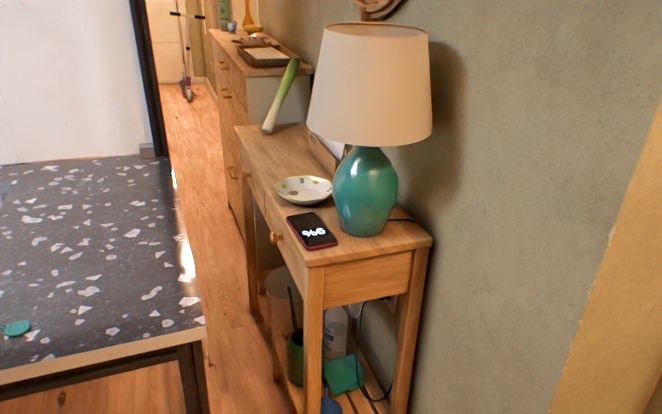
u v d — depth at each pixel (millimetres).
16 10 1246
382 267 1100
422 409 1315
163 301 899
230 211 2843
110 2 1300
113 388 1701
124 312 869
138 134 1483
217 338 1928
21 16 1254
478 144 913
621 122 630
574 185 715
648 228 690
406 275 1139
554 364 809
